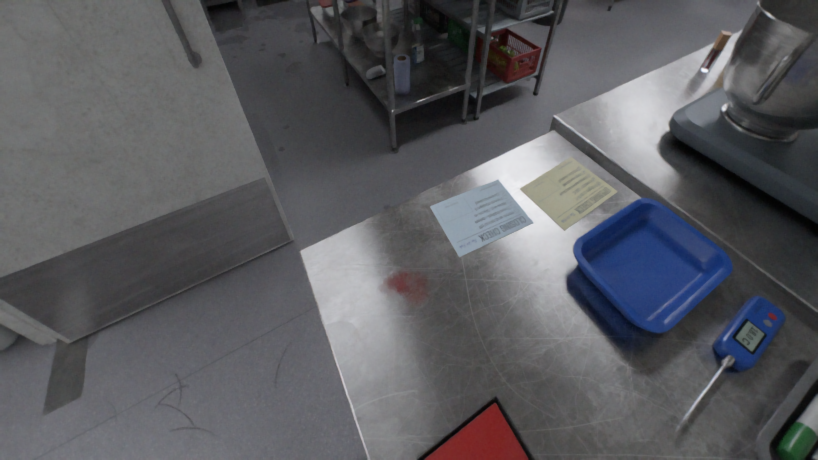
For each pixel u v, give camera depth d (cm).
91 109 94.5
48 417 117.9
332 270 47.8
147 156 109.1
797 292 45.0
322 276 47.2
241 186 133.3
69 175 100.9
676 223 49.3
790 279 46.2
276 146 214.9
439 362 39.6
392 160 205.0
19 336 136.6
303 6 376.5
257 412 118.3
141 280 134.2
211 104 110.1
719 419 35.6
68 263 115.5
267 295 147.4
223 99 111.2
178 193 121.6
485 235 51.4
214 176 125.1
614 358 39.7
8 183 94.4
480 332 41.9
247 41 317.9
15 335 135.2
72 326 130.1
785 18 59.3
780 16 59.2
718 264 45.2
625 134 67.6
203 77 104.4
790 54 47.1
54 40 82.9
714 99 67.3
